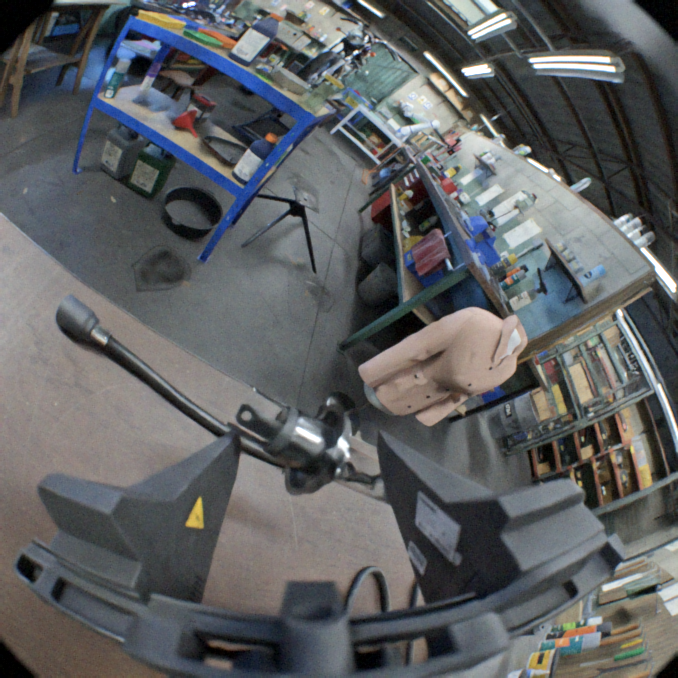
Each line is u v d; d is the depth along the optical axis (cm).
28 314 9.8
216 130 103.0
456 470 208.0
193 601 5.6
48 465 8.4
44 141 63.2
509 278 157.3
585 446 357.1
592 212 134.9
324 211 240.6
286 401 128.1
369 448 26.6
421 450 185.3
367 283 209.1
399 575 21.3
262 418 9.9
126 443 12.6
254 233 161.6
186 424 15.9
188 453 15.2
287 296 158.8
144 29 36.5
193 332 108.5
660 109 69.4
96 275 82.5
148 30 37.6
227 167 96.9
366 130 522.3
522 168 216.2
